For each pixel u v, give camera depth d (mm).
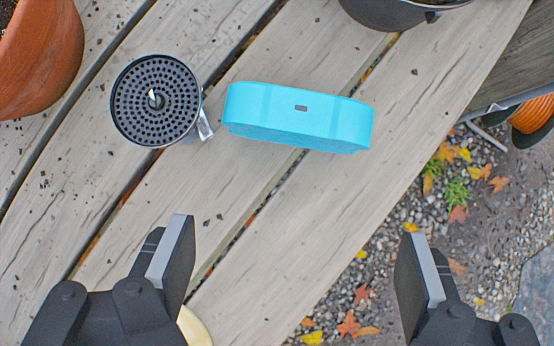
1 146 302
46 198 302
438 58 310
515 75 488
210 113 306
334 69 308
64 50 252
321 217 306
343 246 306
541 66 428
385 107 308
